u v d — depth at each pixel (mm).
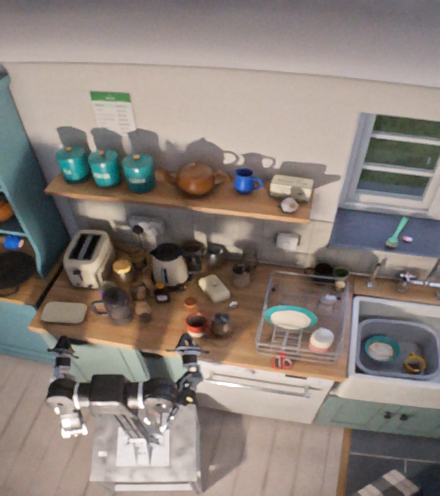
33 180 1940
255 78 1449
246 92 1499
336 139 1583
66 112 1704
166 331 1939
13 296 2116
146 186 1731
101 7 302
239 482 2252
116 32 478
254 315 1995
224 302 2048
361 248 2002
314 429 2463
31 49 810
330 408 2119
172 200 1720
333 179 1733
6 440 2403
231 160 1754
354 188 2107
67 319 1978
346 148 1605
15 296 2116
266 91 1481
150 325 1962
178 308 2027
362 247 2007
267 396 2149
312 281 2129
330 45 474
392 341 2052
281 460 2336
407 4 217
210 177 1672
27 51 878
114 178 1752
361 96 1426
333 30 352
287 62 876
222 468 2309
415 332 2049
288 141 1631
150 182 1729
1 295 2082
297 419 2359
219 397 2284
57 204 2174
